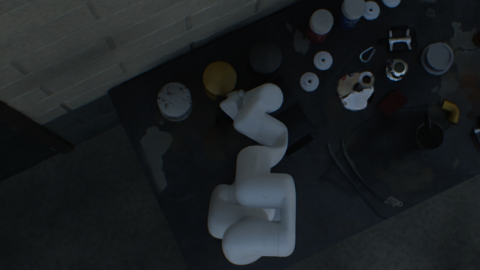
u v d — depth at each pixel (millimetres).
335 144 3359
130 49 2859
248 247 2723
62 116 3357
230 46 3328
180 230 3295
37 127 3241
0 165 3689
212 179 3311
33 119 3157
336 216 3353
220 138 3317
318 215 3346
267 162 2818
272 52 3193
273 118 2969
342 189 3357
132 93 3288
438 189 3393
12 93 2664
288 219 2730
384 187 3373
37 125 3249
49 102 3027
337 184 3356
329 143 3340
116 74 3115
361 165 3366
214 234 2915
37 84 2709
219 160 3315
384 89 3382
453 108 3372
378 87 3380
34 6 2011
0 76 2423
